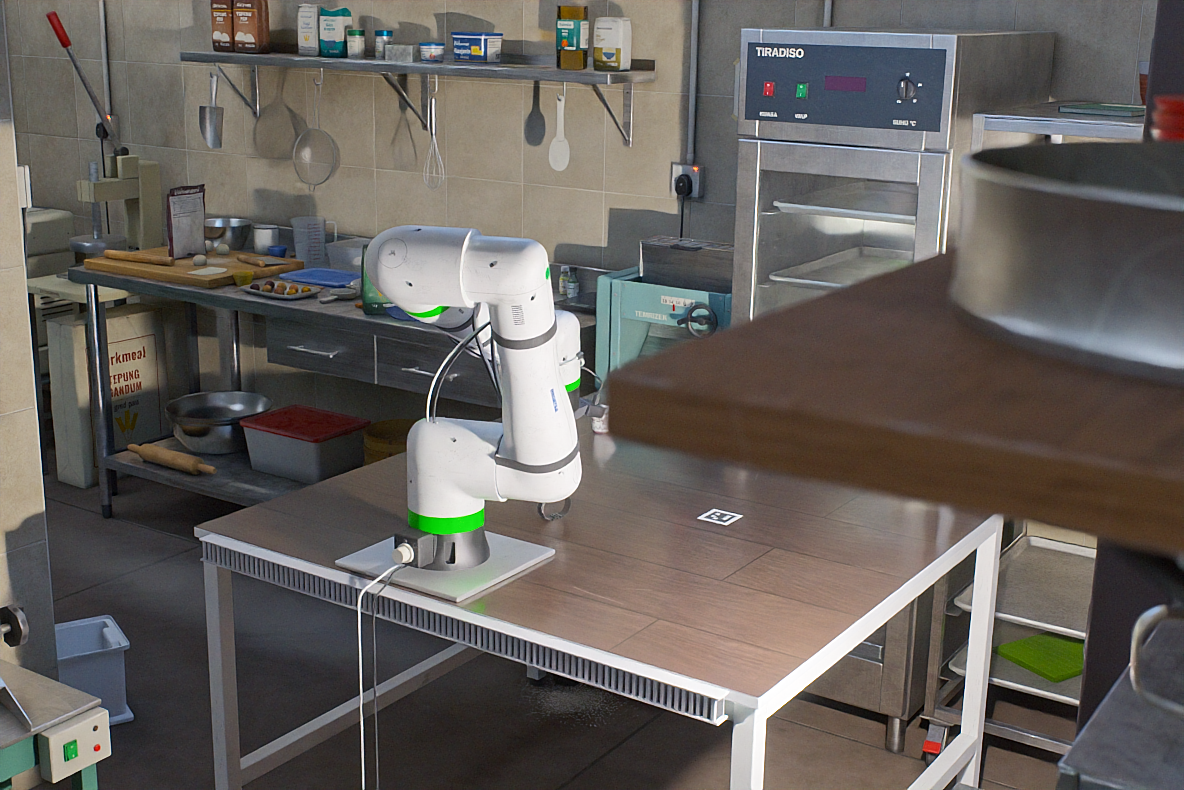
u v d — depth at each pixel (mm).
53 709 2717
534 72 4179
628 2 4253
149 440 5328
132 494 5227
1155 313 401
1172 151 561
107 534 4840
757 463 384
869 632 2522
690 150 4218
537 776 3388
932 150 3151
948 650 3646
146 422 5436
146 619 4192
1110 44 3556
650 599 2514
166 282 4560
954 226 3206
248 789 3309
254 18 4842
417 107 4754
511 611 2454
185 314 5392
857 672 3479
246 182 5245
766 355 425
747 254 3411
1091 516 339
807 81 3240
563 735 3578
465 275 2287
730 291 3853
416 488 2584
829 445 372
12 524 3145
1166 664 980
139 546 4741
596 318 4008
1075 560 3701
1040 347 430
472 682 3845
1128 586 1832
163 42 5329
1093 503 338
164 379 5476
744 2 4055
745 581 2600
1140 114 3109
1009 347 441
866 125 3186
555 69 4221
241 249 5169
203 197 4868
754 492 3072
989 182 450
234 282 4565
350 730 3583
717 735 3593
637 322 4020
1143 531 333
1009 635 3642
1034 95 3530
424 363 4018
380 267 2311
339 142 4966
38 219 5515
